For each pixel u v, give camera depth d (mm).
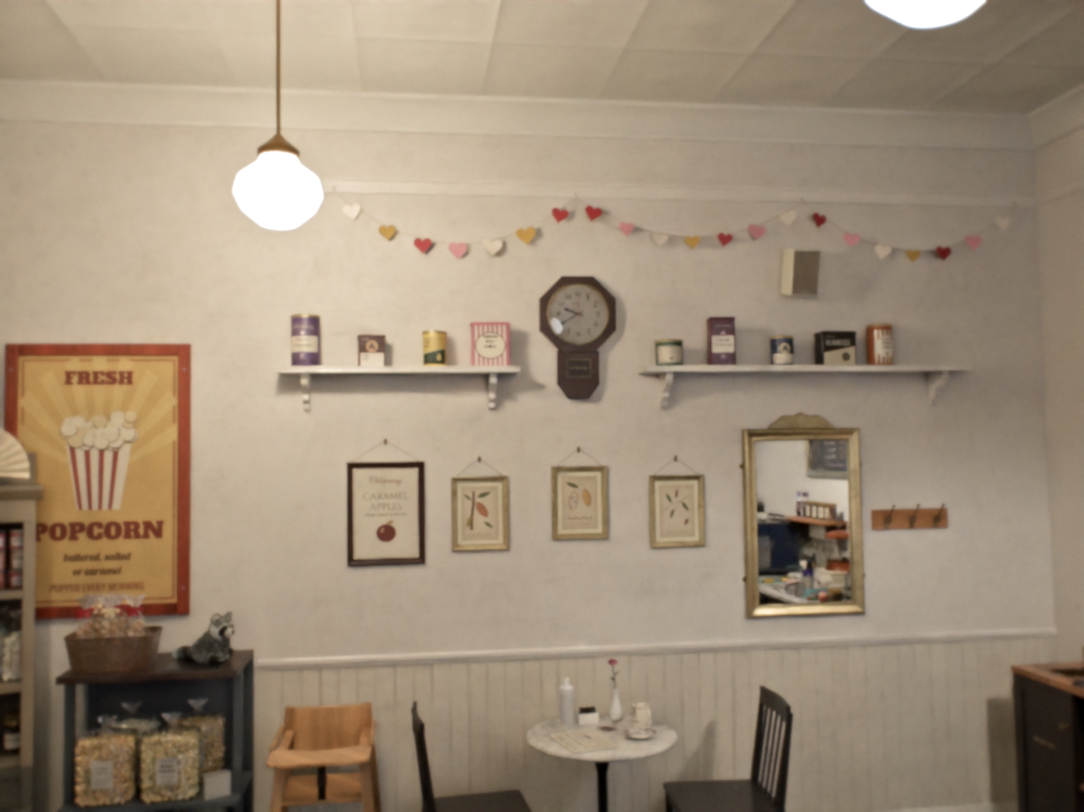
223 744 4391
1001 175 5059
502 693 4581
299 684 4463
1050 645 4956
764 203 4880
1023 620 4944
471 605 4584
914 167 4997
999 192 5028
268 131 4577
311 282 4566
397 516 4555
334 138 4616
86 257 4439
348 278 4589
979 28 3935
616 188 4751
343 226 4599
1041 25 3932
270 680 4447
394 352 4599
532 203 4725
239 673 4056
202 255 4507
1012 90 4622
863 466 4875
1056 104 4755
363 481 4542
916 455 4915
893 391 4917
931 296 4972
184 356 4444
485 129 4697
